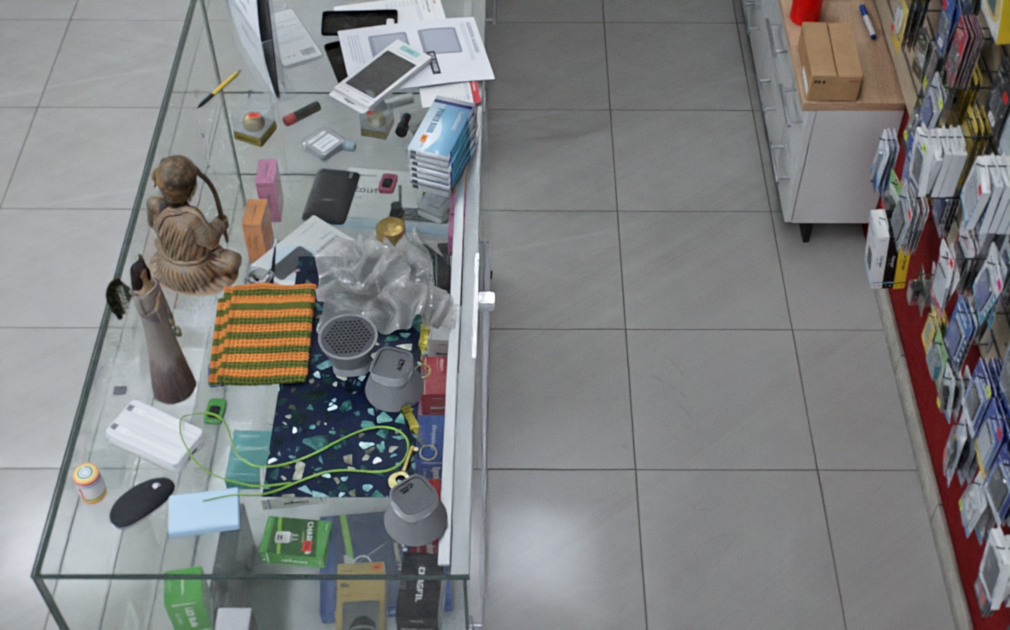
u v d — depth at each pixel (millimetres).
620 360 3466
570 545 3093
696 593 3013
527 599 2998
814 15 3555
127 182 3900
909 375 3340
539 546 3090
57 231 3763
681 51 4340
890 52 3456
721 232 3785
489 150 4009
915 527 3134
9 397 3367
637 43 4367
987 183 2191
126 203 3841
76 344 3486
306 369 2190
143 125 4070
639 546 3093
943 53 2574
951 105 2713
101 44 4336
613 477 3222
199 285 2302
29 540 3089
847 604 2997
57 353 3465
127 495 2010
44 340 3494
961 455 2670
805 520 3145
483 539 2939
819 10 3554
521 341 3506
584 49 4343
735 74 4263
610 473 3229
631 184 3916
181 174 2157
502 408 3358
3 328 3520
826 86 3342
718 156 4001
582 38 4382
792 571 3053
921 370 3248
